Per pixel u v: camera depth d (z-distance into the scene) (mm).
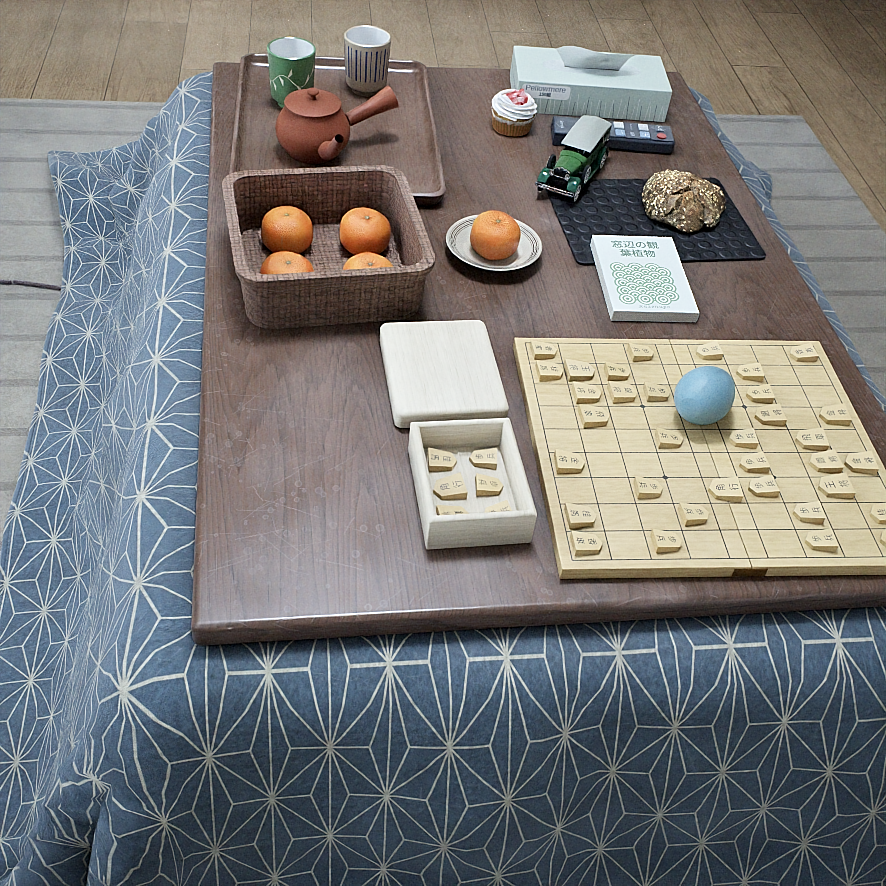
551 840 1019
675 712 983
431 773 959
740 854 1085
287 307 1191
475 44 2693
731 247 1400
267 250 1309
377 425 1115
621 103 1610
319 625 939
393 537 1010
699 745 1001
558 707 964
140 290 1526
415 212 1267
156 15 2651
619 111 1619
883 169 2417
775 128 2505
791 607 1014
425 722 944
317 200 1335
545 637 982
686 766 1009
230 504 1022
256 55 1631
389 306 1223
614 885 1083
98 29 2571
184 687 918
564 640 983
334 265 1299
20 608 1353
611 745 998
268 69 1631
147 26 2605
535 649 970
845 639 1008
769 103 2599
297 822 979
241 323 1213
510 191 1459
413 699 940
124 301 1625
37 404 1627
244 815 963
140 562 1020
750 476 1087
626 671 977
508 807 977
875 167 2420
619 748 999
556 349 1197
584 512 1024
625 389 1155
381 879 1031
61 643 1314
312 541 998
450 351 1174
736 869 1090
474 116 1597
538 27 2794
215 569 966
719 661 986
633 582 996
